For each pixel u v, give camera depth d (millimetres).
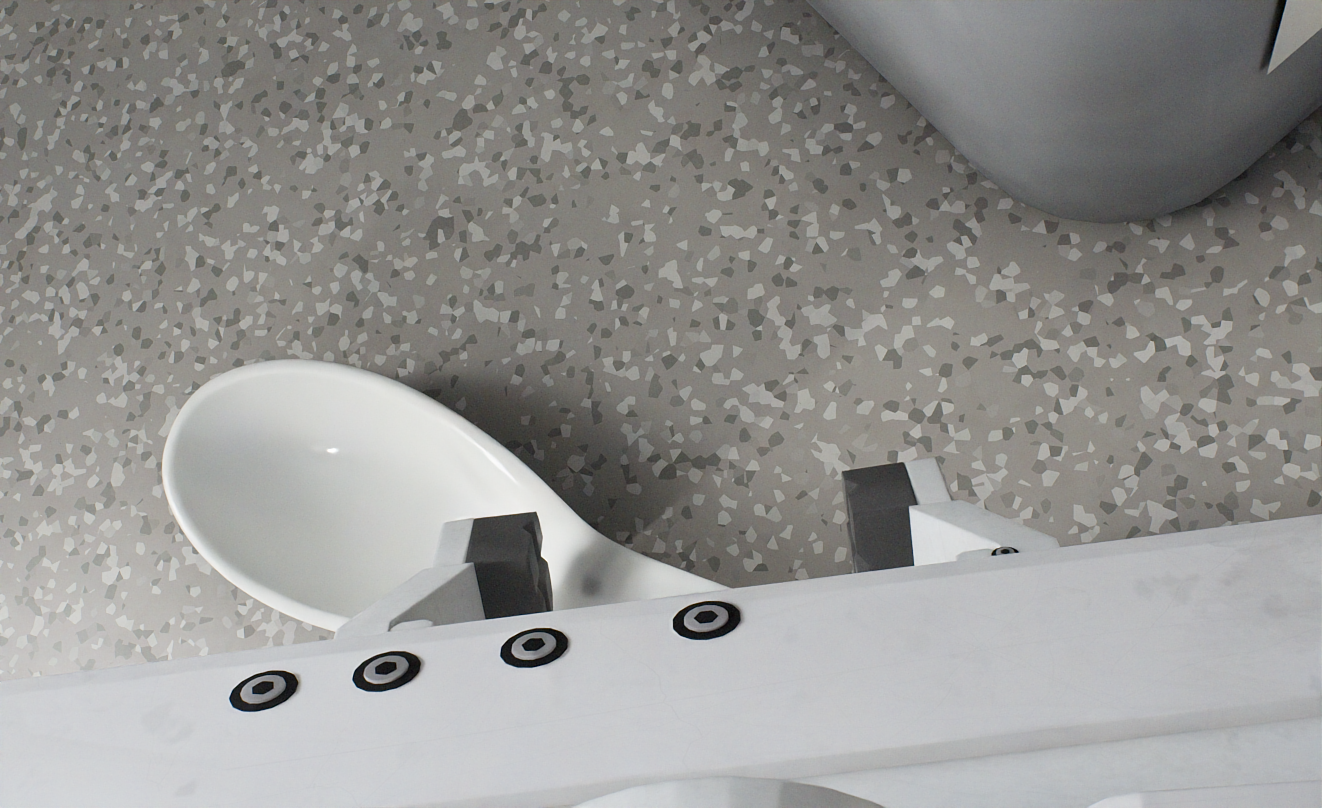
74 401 345
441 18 342
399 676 196
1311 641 177
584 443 308
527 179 326
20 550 339
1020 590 194
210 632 322
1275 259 280
